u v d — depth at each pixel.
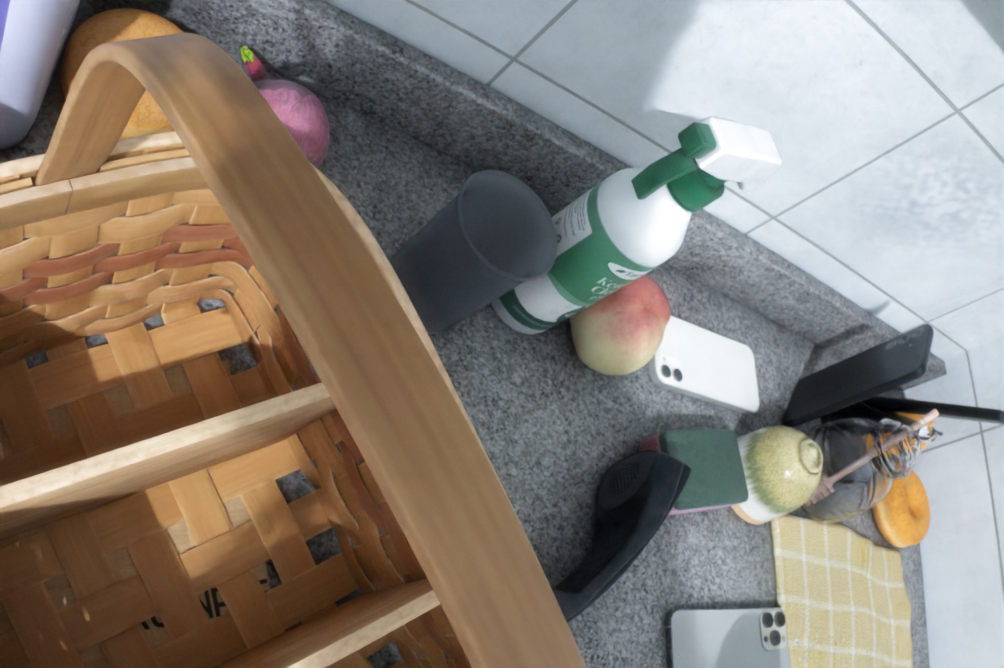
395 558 0.440
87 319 0.413
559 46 0.574
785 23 0.534
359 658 0.453
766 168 0.482
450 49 0.583
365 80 0.583
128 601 0.389
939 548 0.873
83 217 0.345
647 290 0.621
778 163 0.481
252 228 0.191
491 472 0.197
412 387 0.194
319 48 0.557
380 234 0.586
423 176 0.631
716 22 0.541
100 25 0.461
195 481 0.436
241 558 0.435
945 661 0.812
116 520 0.402
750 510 0.693
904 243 0.748
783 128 0.628
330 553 0.475
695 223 0.710
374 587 0.483
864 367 0.751
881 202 0.697
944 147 0.624
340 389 0.183
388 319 0.199
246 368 0.487
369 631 0.347
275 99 0.482
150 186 0.348
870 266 0.788
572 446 0.620
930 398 0.954
